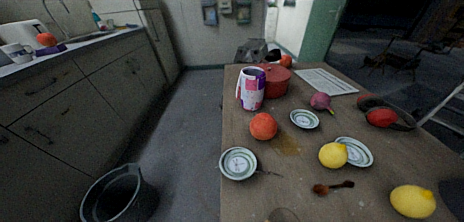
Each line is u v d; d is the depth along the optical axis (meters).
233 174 0.294
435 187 0.265
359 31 6.814
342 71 2.535
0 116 0.446
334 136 0.393
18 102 0.504
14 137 0.485
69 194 0.682
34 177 0.540
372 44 4.444
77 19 1.186
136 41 1.359
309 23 2.125
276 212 0.251
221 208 0.258
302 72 0.739
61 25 1.047
